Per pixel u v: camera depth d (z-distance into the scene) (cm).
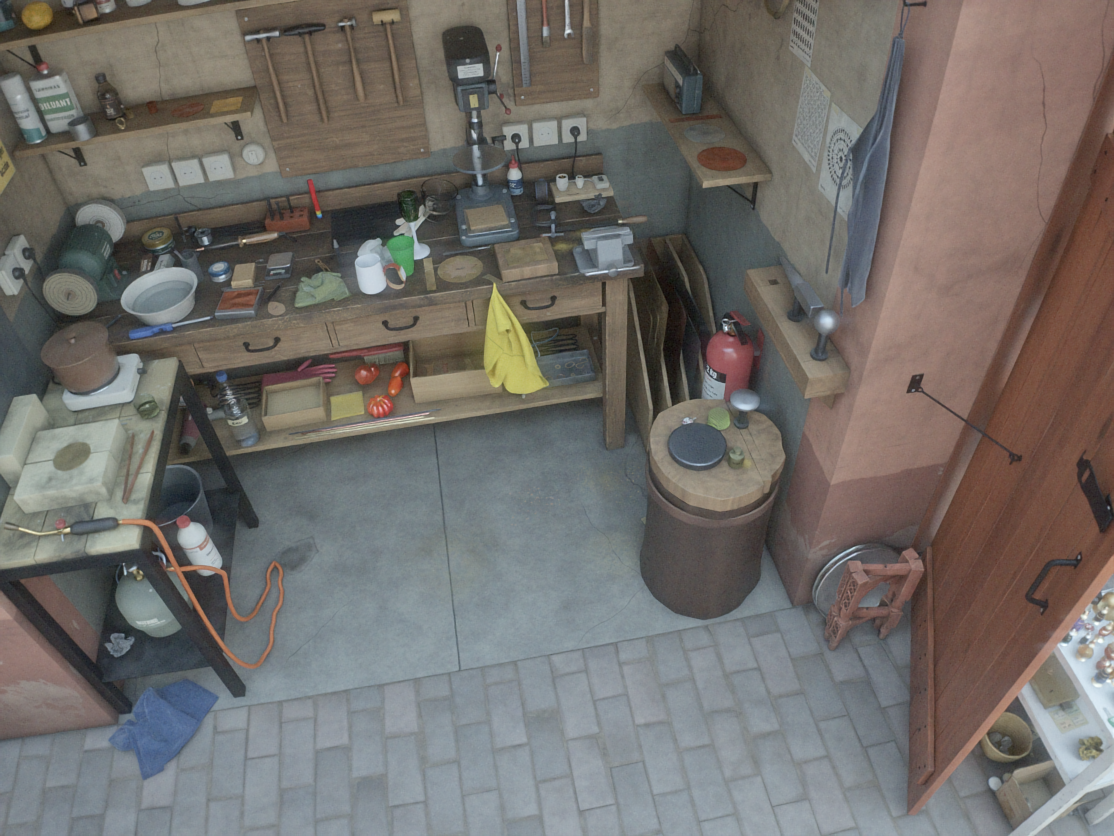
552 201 275.8
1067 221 165.7
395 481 304.9
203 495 256.7
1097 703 165.4
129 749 232.8
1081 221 160.1
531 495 297.8
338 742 235.1
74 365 208.7
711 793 220.9
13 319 217.7
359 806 221.9
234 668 252.7
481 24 246.3
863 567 224.0
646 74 267.3
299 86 247.3
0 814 219.8
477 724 238.1
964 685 186.9
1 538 191.1
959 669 193.2
